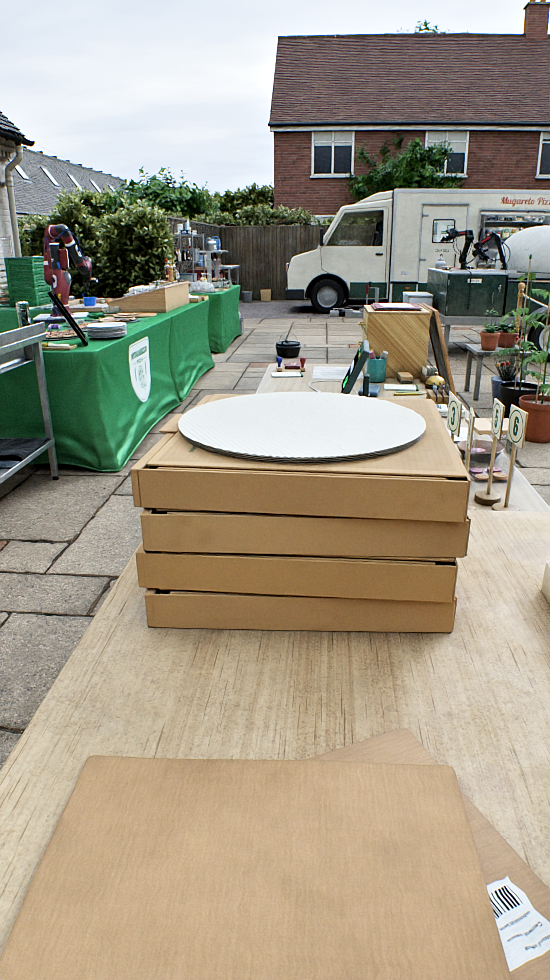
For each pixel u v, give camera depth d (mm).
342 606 662
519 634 664
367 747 511
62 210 9336
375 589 642
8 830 439
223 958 344
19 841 430
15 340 3043
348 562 634
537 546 859
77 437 3685
